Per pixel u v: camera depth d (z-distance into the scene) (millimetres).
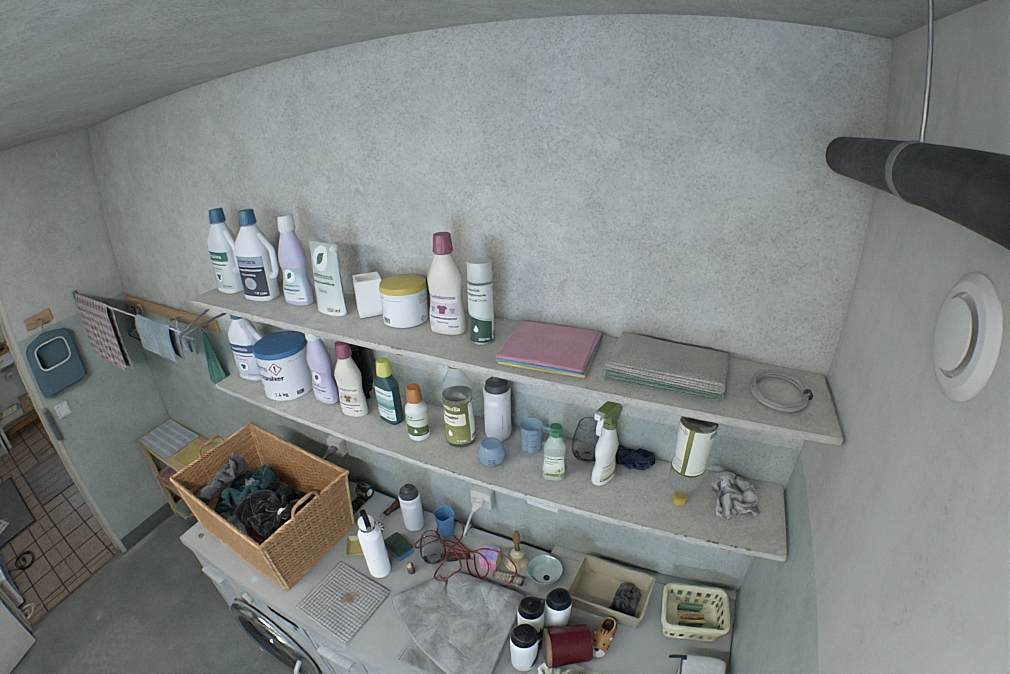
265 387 1465
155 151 1565
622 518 1036
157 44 659
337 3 656
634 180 949
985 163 251
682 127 863
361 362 1402
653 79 844
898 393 566
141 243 1881
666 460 1210
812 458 928
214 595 2121
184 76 1091
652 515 1039
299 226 1388
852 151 603
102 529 2389
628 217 989
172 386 2337
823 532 743
